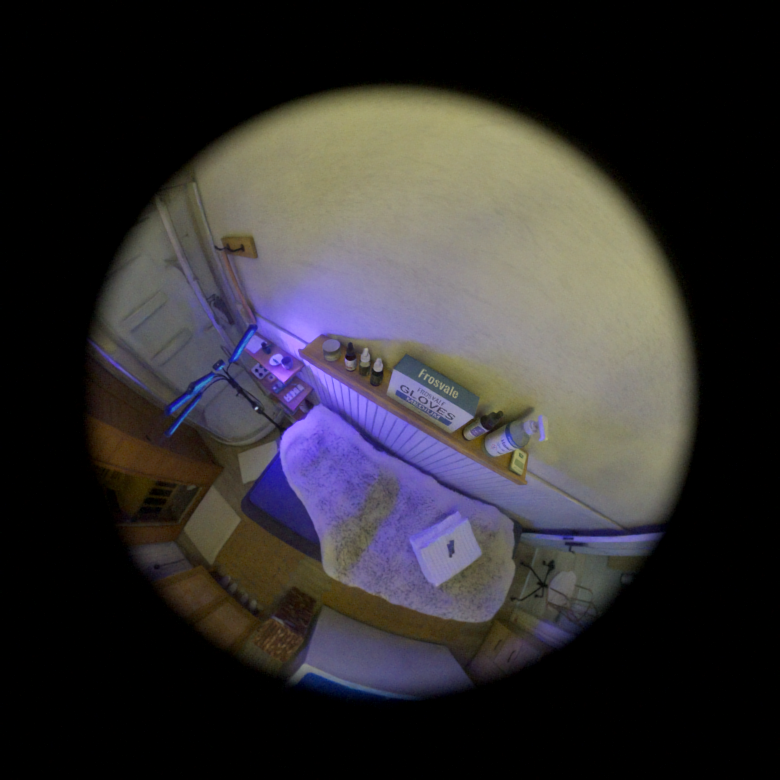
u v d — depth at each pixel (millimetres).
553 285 179
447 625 865
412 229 229
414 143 110
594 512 459
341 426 976
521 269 193
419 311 352
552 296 191
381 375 463
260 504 628
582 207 79
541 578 1116
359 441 998
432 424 471
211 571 692
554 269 162
